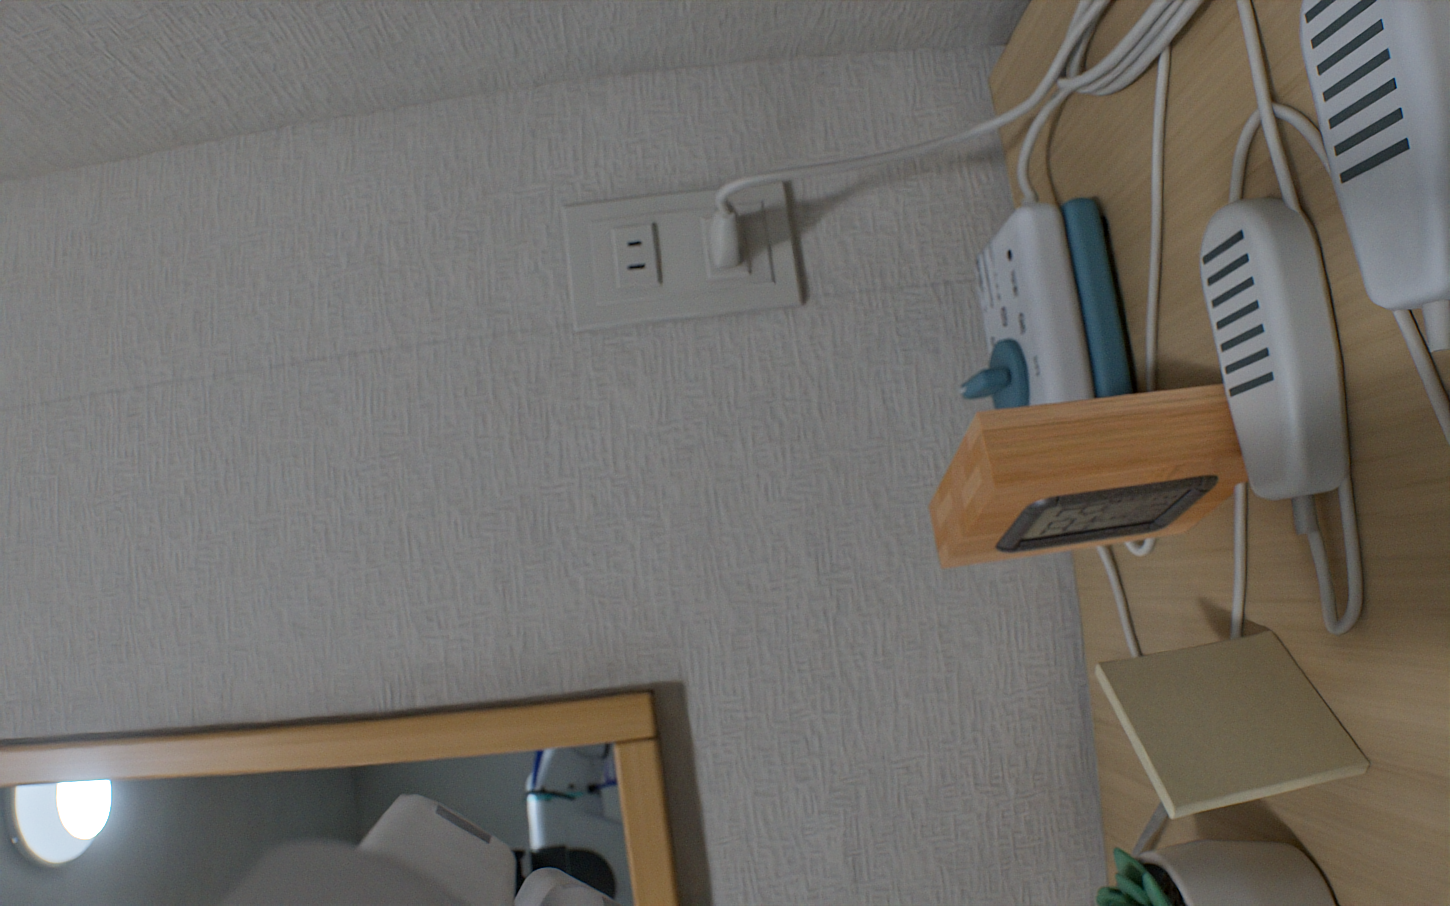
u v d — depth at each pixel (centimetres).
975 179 50.7
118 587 47.3
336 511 48.0
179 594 47.4
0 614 47.0
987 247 42.6
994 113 51.2
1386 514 23.4
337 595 47.6
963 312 49.9
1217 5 27.7
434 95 49.9
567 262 49.2
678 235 49.3
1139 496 30.2
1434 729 22.0
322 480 48.2
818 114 50.9
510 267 49.6
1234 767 25.3
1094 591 44.9
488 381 48.9
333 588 47.6
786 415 49.1
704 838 46.7
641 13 45.1
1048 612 48.3
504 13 43.4
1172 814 24.5
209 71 43.4
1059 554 48.6
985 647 48.1
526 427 48.7
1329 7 19.9
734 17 46.5
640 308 48.9
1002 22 49.1
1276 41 25.1
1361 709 25.0
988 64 51.5
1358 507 24.6
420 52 45.5
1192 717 27.0
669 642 47.8
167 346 48.8
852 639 48.0
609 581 48.0
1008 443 28.0
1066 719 47.7
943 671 47.9
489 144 50.3
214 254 49.4
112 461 48.0
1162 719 27.1
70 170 49.7
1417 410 21.8
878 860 46.8
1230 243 26.0
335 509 48.1
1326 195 24.2
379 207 49.8
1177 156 32.0
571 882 10.9
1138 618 40.2
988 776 47.4
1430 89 17.7
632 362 49.2
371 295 49.3
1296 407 24.3
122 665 46.9
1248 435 26.5
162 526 47.7
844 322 49.7
